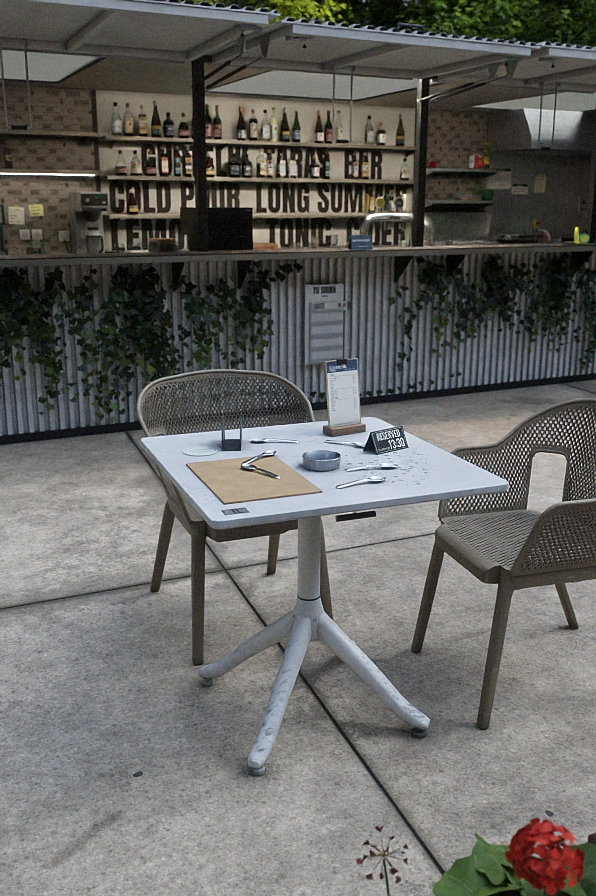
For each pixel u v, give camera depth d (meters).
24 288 5.111
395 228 9.122
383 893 1.858
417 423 5.861
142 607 3.175
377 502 2.019
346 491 2.082
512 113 8.993
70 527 3.960
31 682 2.676
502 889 1.086
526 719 2.489
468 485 2.128
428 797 2.160
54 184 7.545
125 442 5.377
